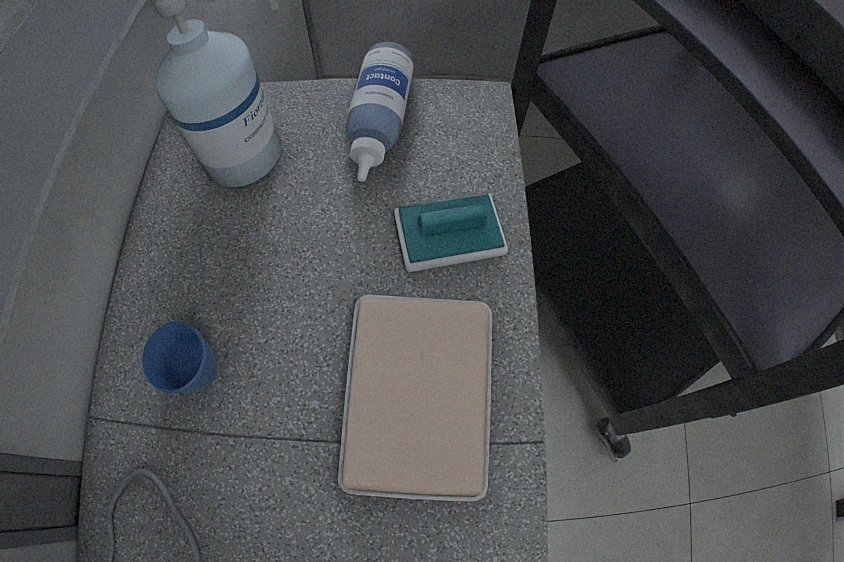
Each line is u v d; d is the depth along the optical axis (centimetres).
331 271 43.4
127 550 32.7
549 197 118.6
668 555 101.6
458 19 127.7
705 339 104.6
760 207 63.8
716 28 36.8
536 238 113.9
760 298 57.7
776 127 32.7
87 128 37.0
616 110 69.7
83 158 37.0
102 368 39.0
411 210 44.2
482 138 49.9
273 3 28.9
